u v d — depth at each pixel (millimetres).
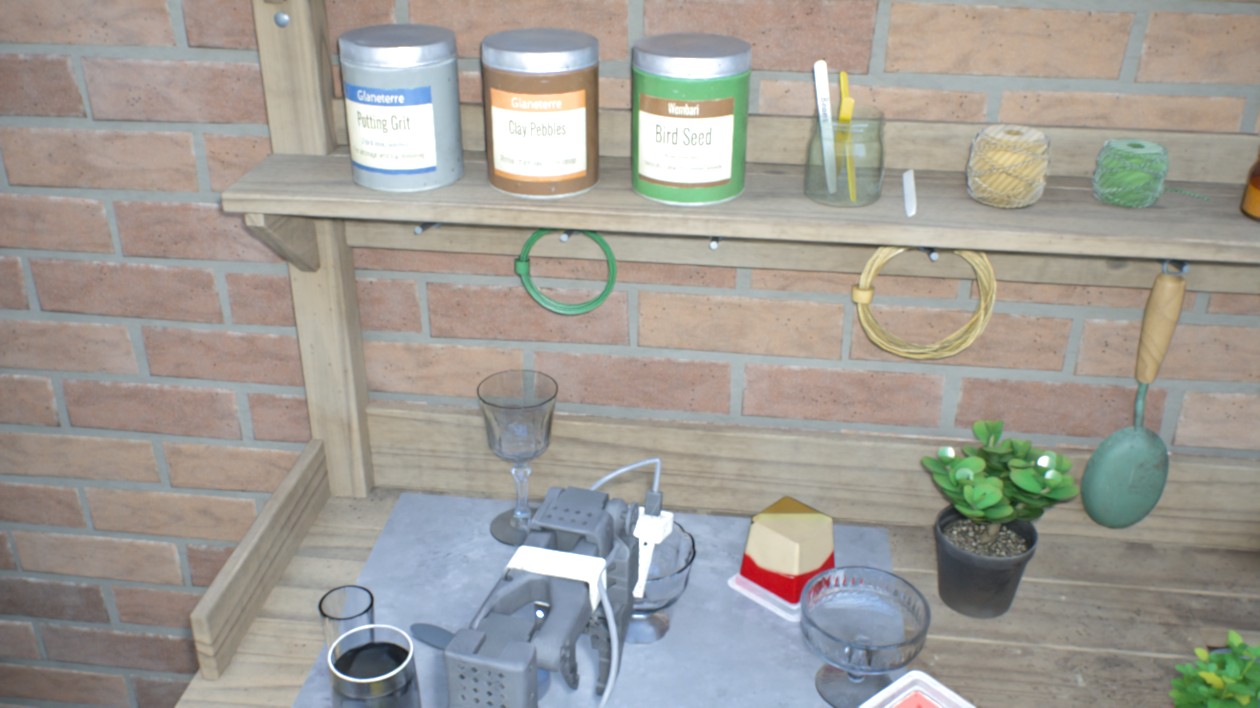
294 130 1111
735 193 1013
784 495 1266
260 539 1115
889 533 1250
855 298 1101
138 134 1199
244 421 1352
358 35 1010
